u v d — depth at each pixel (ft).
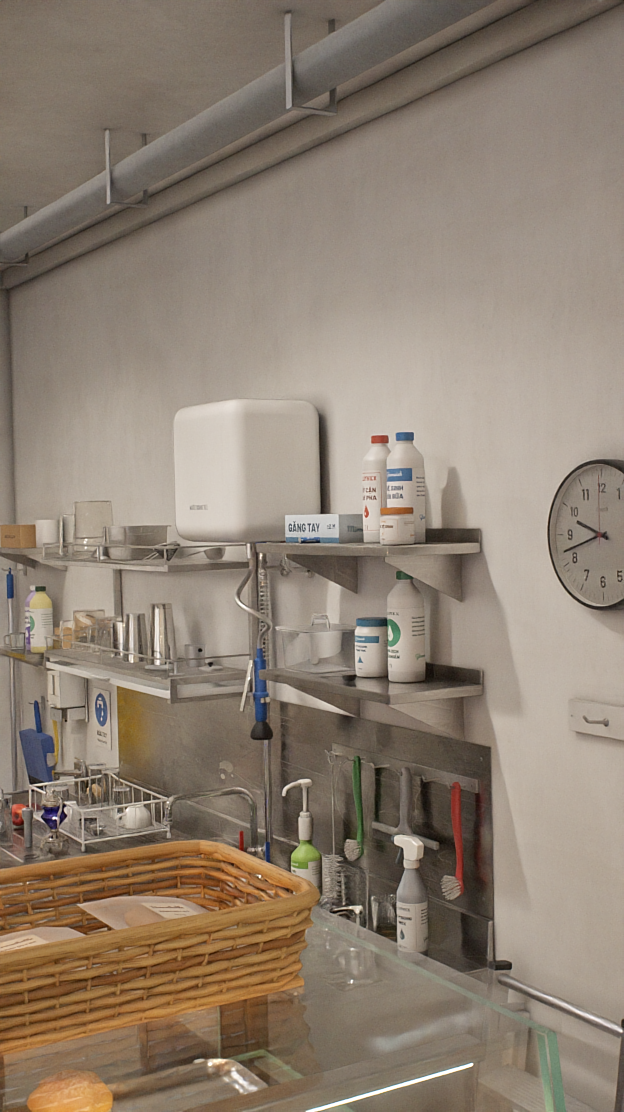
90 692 15.633
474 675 9.397
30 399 17.021
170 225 13.366
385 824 10.442
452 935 9.681
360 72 8.223
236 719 12.507
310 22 8.748
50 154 11.813
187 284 13.088
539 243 8.696
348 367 10.684
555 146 8.533
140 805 13.448
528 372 8.833
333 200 10.785
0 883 3.337
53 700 15.690
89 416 15.358
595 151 8.229
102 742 15.334
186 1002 2.948
